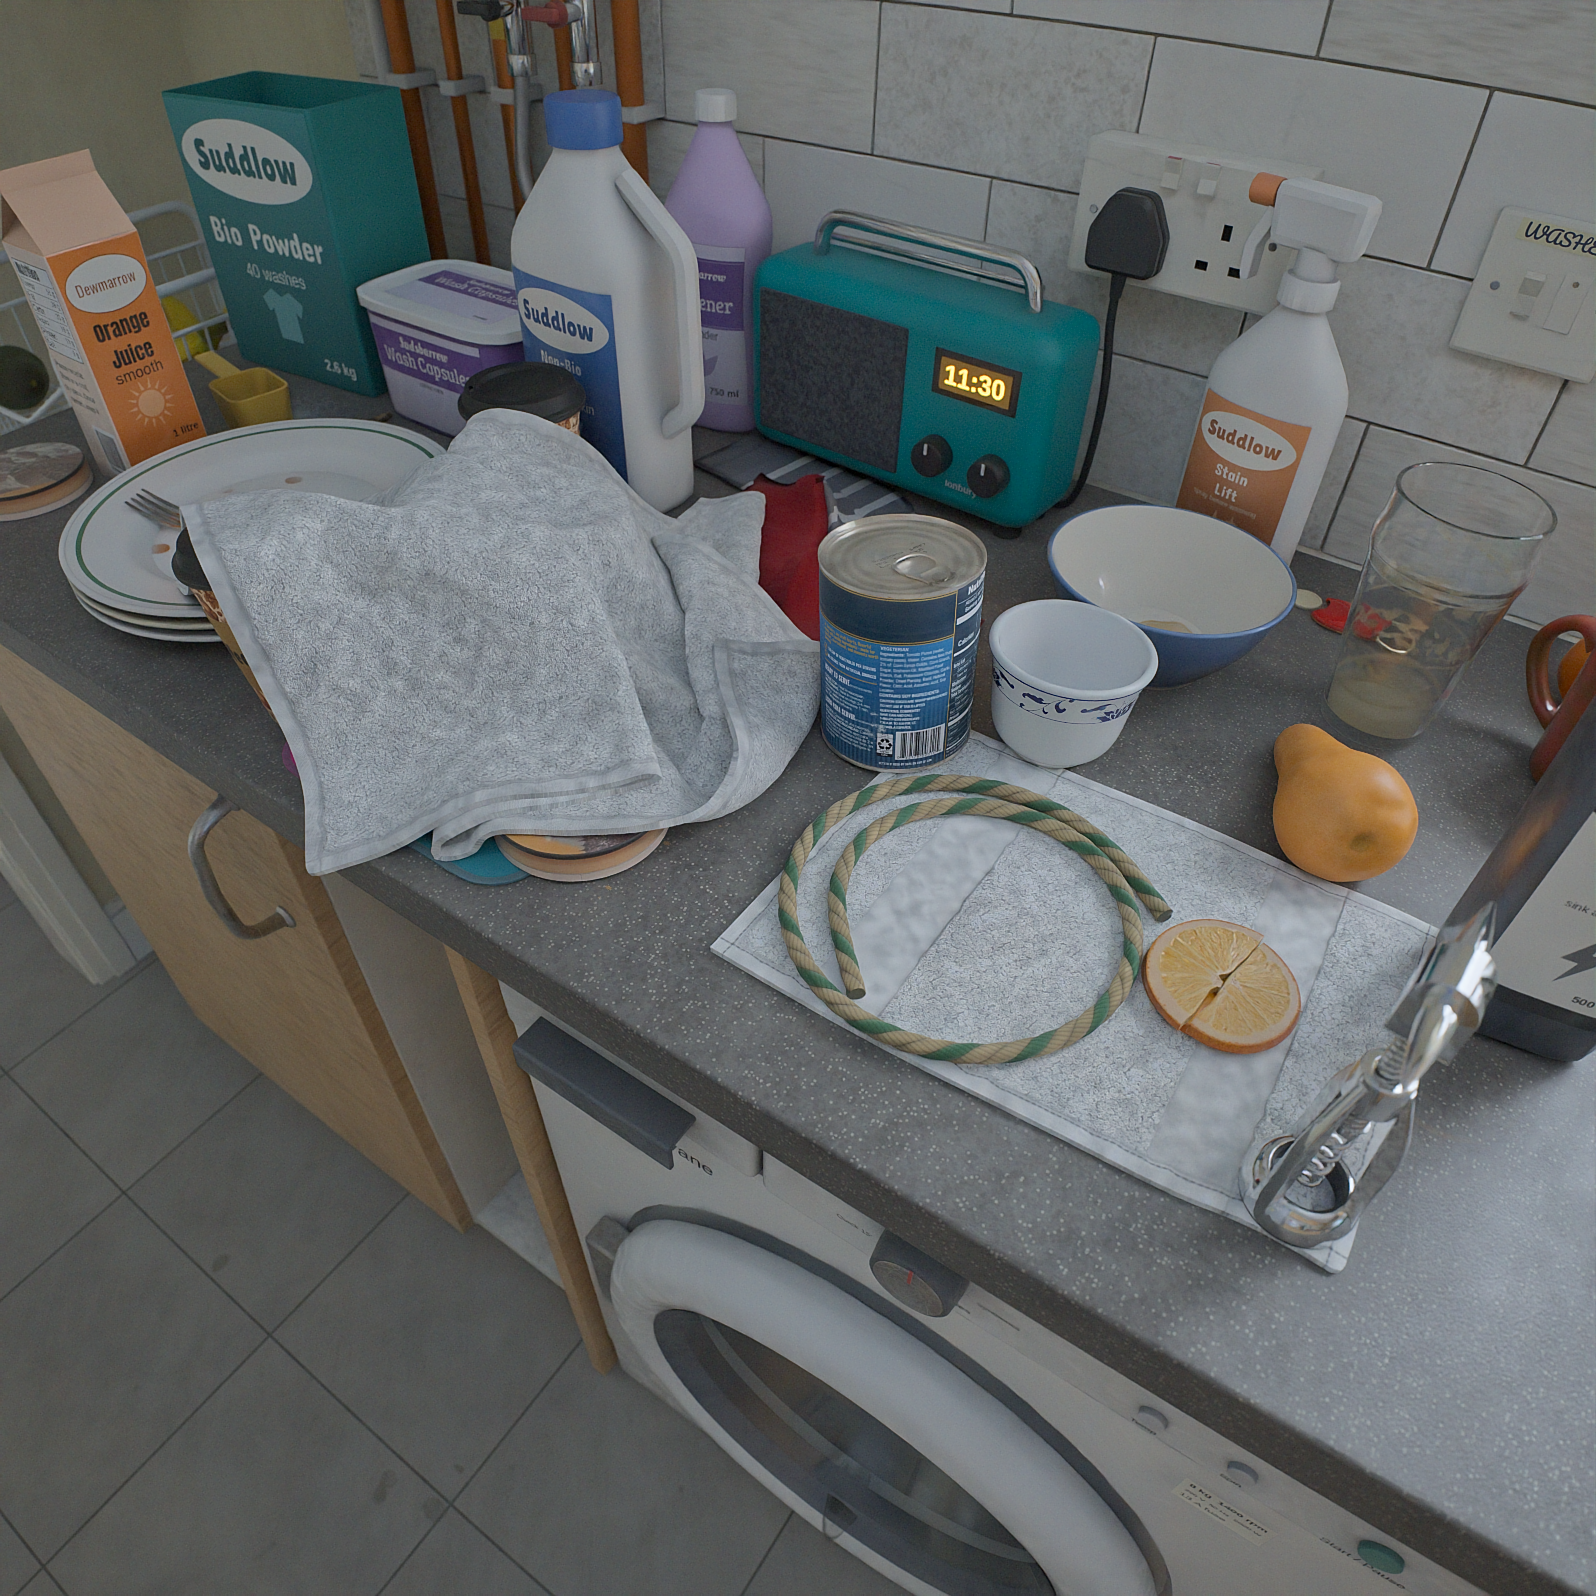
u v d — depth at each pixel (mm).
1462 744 630
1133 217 665
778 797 587
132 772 845
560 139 646
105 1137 1398
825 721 609
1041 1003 487
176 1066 1481
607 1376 1204
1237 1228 415
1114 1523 601
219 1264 1282
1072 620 608
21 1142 1388
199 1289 1259
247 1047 1266
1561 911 417
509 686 572
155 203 1208
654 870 547
